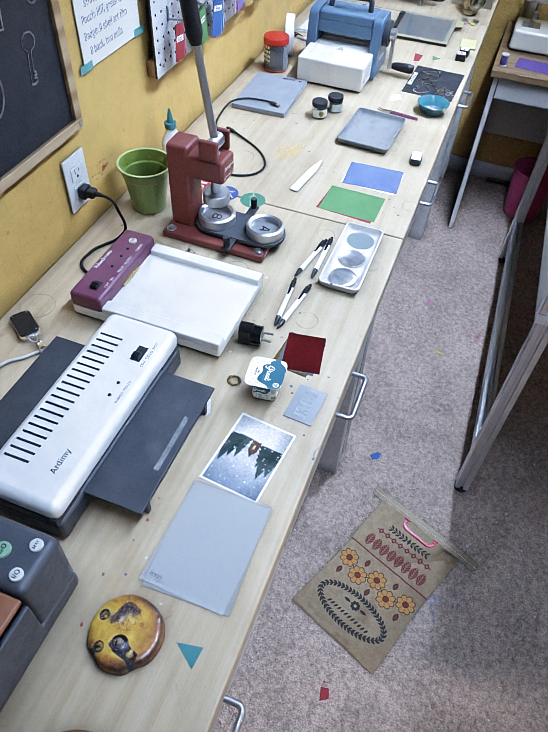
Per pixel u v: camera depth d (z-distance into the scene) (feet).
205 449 3.210
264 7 6.228
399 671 5.297
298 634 5.464
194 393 3.259
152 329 3.364
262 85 5.892
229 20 5.563
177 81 4.996
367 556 5.952
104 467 2.942
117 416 2.986
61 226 4.099
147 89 4.603
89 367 3.166
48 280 4.016
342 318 3.896
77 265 4.126
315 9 5.946
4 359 3.557
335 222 4.566
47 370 3.321
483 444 5.860
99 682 2.465
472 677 5.290
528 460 6.778
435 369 7.604
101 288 3.708
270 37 5.972
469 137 10.183
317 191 4.821
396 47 6.716
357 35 5.965
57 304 3.873
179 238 4.329
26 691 2.433
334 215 4.621
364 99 5.878
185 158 3.972
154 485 2.889
